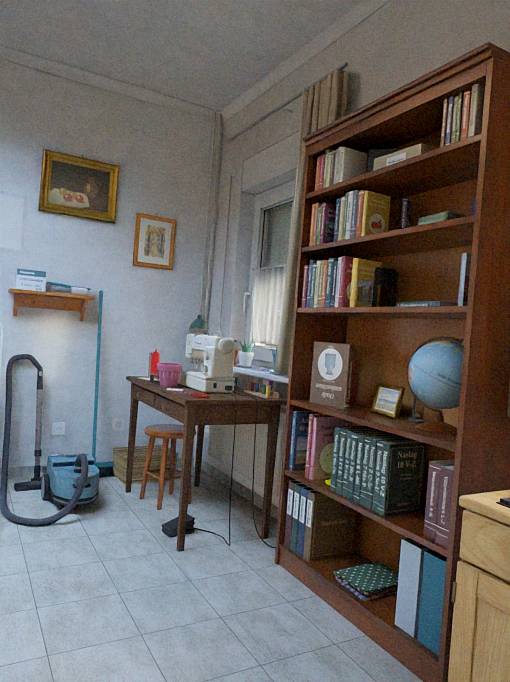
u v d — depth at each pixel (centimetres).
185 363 400.8
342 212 220.6
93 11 282.0
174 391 272.0
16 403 344.1
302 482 230.4
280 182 342.9
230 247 381.3
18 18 294.0
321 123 267.5
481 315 159.7
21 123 337.3
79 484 276.3
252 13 273.1
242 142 374.1
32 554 235.7
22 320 343.4
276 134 332.1
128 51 320.7
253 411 266.8
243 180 370.1
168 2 269.2
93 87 357.8
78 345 361.5
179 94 374.6
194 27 289.8
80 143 355.5
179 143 389.7
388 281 209.0
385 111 196.8
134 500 318.1
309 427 232.0
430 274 212.6
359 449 202.4
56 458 310.4
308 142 239.3
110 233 368.3
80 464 294.1
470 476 161.0
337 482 212.9
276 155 331.3
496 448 166.4
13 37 314.6
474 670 120.3
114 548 248.4
